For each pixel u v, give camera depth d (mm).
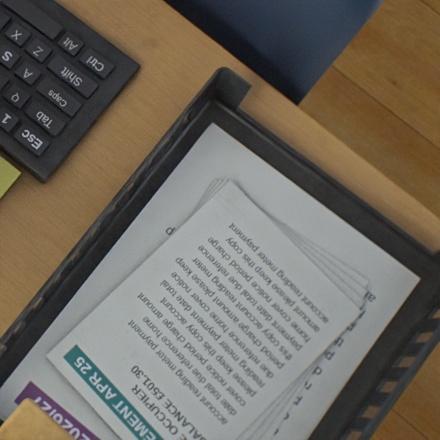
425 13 1632
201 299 786
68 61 830
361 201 800
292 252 793
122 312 785
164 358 776
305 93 859
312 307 783
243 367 773
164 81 841
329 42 785
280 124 829
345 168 819
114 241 806
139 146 828
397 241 800
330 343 776
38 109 818
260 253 794
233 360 775
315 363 776
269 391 768
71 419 772
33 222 815
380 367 777
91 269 801
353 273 791
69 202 819
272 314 782
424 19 1630
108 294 794
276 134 828
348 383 775
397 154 1578
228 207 803
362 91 1604
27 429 370
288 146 813
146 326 782
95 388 772
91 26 854
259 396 768
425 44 1620
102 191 820
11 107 823
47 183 823
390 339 782
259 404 766
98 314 786
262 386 769
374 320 784
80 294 794
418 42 1621
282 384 769
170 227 805
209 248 796
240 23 892
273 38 861
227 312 783
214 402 767
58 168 826
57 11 846
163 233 804
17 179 821
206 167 816
